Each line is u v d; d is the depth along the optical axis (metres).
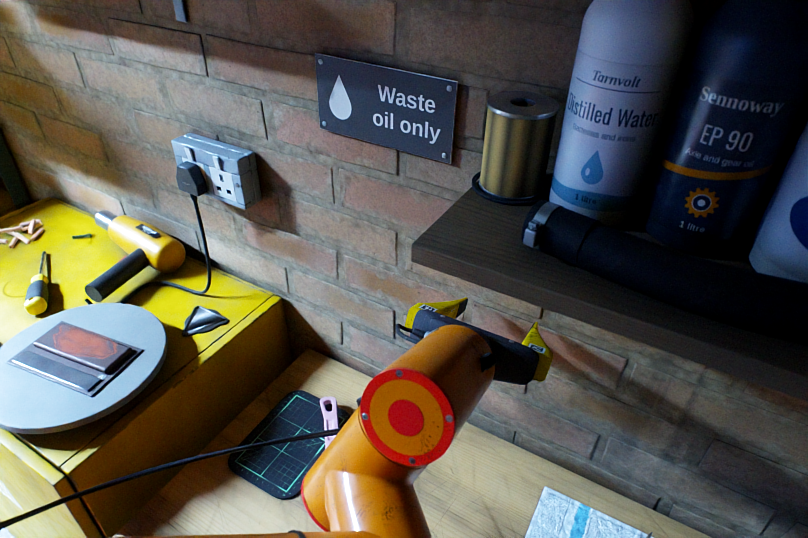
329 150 0.763
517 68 0.568
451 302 0.692
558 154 0.508
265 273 1.002
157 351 0.834
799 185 0.398
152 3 0.799
